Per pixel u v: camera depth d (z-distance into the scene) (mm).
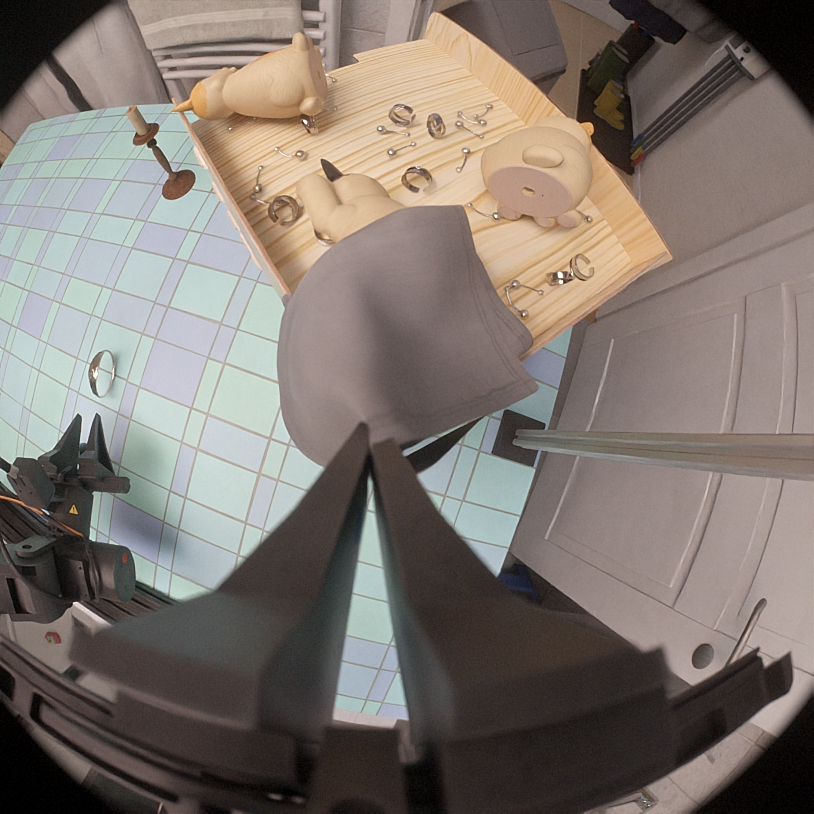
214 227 442
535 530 1169
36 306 391
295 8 301
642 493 773
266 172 225
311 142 231
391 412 98
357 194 183
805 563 281
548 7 551
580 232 256
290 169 228
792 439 111
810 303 384
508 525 478
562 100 1459
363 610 448
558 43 655
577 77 1502
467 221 175
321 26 365
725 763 251
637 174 1439
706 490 581
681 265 907
